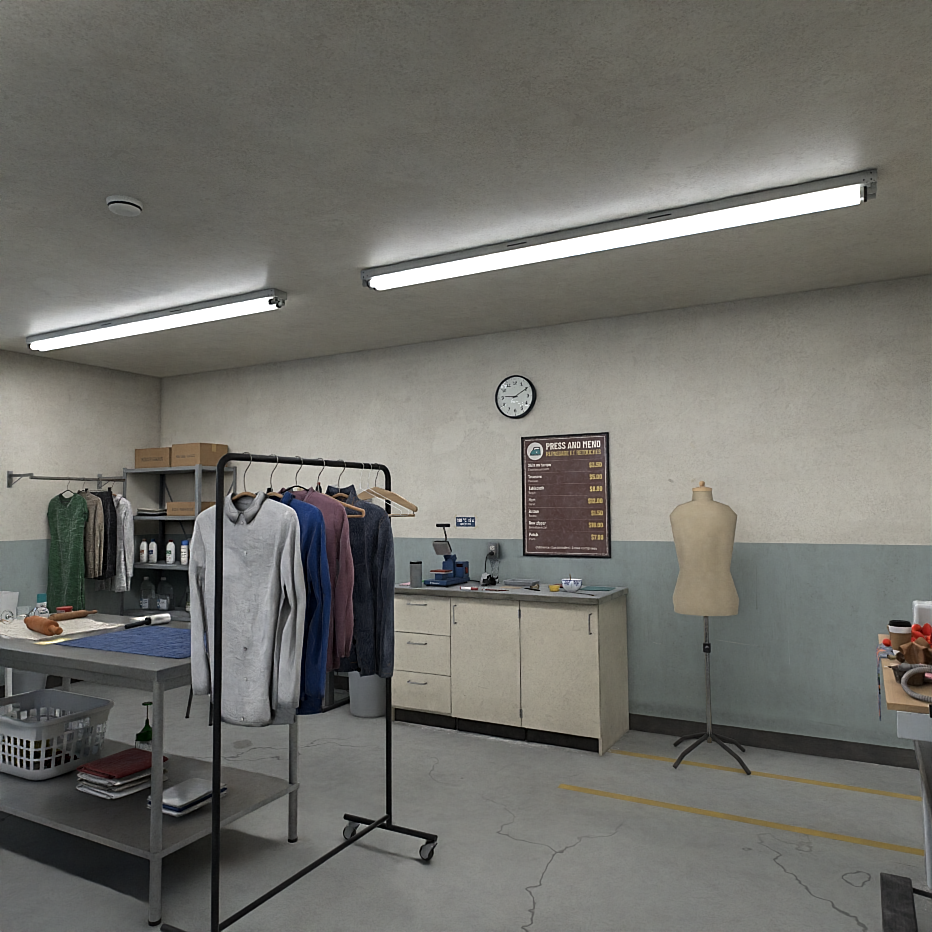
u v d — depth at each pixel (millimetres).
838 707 4108
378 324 4984
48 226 3199
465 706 4579
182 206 3000
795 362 4304
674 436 4618
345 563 2498
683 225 3055
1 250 3489
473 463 5293
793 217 3179
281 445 6177
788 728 4224
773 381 4357
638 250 3575
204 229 3251
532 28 1900
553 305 4550
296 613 2289
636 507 4711
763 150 2571
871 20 1881
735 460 4437
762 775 3850
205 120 2336
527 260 3458
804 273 3961
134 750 3285
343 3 1798
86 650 2893
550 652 4329
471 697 4562
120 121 2337
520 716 4395
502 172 2722
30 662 2932
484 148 2537
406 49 1982
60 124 2351
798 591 4235
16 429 5724
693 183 2831
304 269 3813
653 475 4669
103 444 6378
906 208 3094
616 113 2318
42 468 5894
